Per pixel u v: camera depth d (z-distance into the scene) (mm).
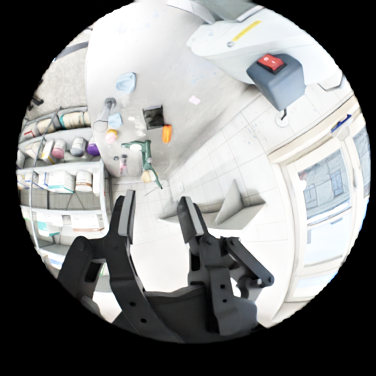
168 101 347
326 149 213
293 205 419
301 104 172
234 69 96
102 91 180
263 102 306
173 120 462
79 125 615
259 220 358
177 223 523
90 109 206
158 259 736
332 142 165
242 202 433
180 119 469
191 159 774
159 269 675
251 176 401
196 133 622
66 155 527
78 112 504
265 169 346
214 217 445
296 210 394
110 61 102
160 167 862
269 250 287
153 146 618
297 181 397
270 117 299
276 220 291
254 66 56
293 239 301
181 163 870
